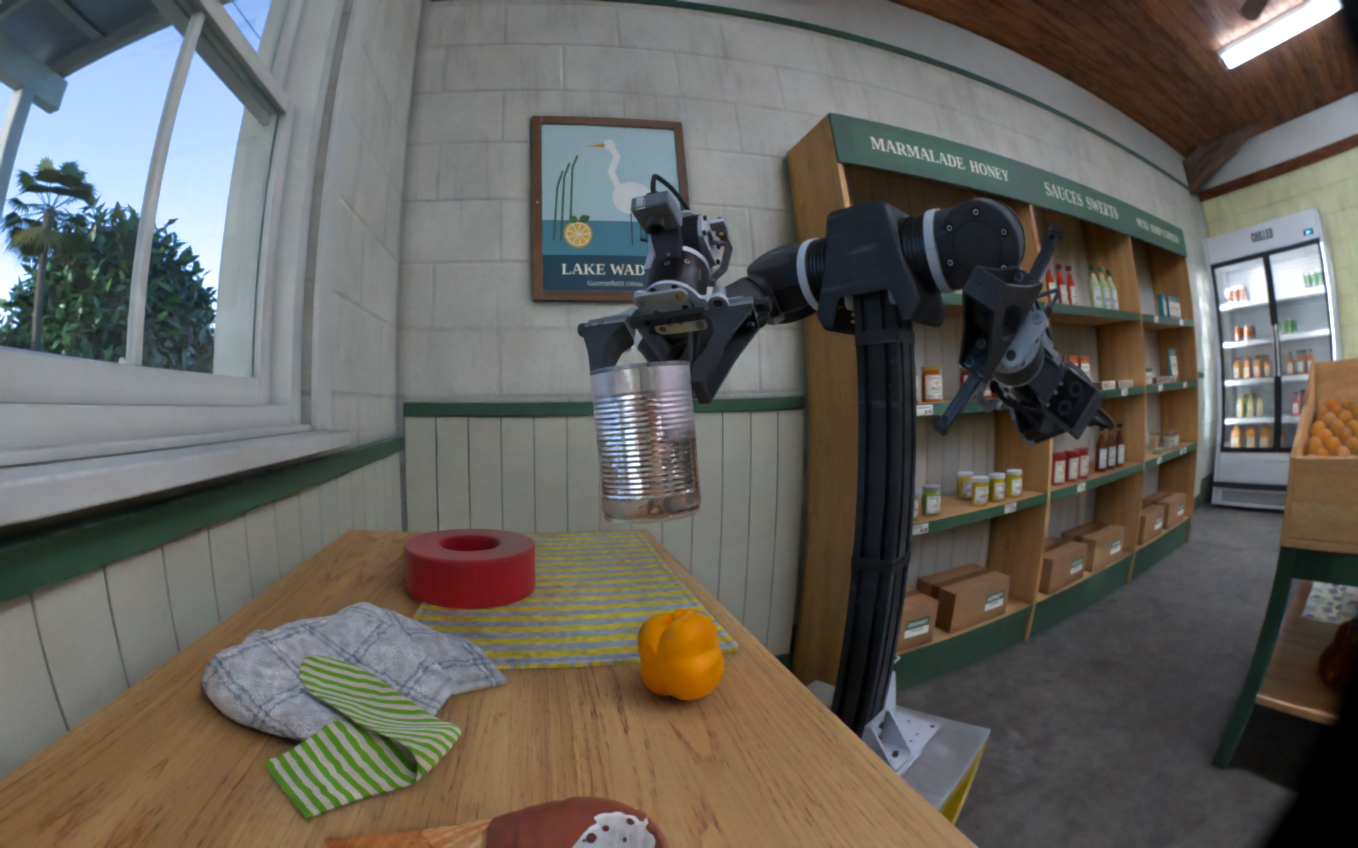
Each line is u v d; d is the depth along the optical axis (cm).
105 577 34.3
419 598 55.6
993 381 41.1
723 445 165.1
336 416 106.5
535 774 26.3
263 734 27.1
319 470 89.7
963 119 182.1
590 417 163.7
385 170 142.7
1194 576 110.0
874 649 55.4
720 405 164.8
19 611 22.9
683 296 46.0
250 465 57.1
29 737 19.3
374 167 131.2
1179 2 85.0
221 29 59.9
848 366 143.0
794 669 159.0
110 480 32.1
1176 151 201.3
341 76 97.0
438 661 38.5
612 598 57.2
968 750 48.0
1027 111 186.5
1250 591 68.3
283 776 22.8
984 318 27.2
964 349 30.1
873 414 60.0
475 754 28.3
